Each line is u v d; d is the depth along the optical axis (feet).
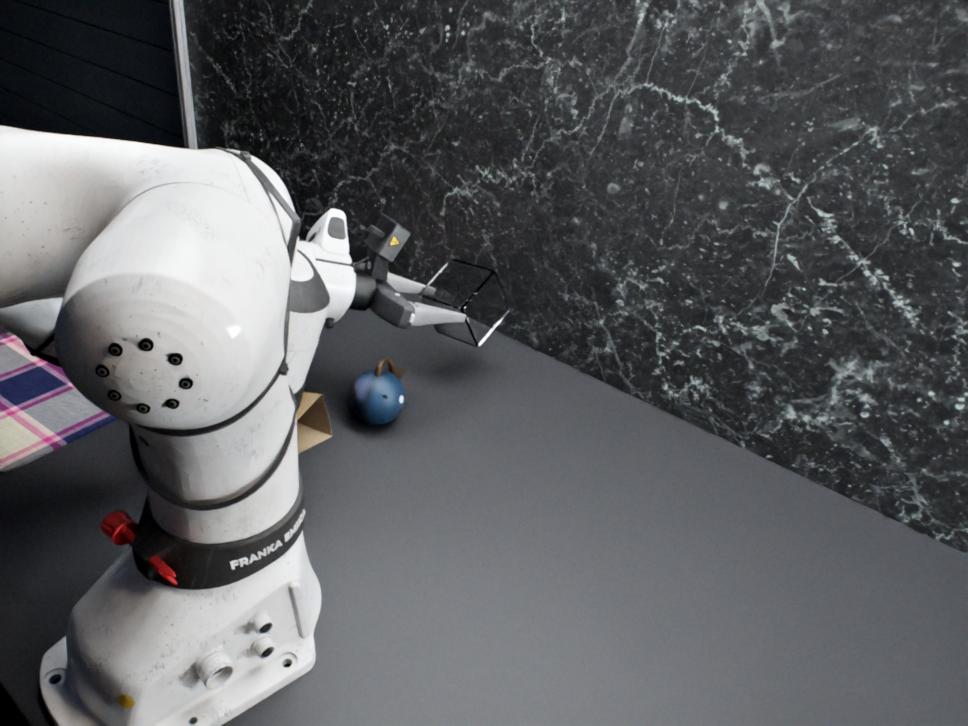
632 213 2.845
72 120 6.686
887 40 2.102
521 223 3.216
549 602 2.093
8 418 2.503
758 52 2.336
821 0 2.170
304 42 3.670
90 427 2.515
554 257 3.169
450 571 2.151
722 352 2.821
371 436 2.687
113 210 1.327
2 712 4.016
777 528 2.507
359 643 1.892
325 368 3.066
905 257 2.285
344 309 2.481
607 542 2.343
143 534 1.579
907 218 2.241
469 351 3.351
